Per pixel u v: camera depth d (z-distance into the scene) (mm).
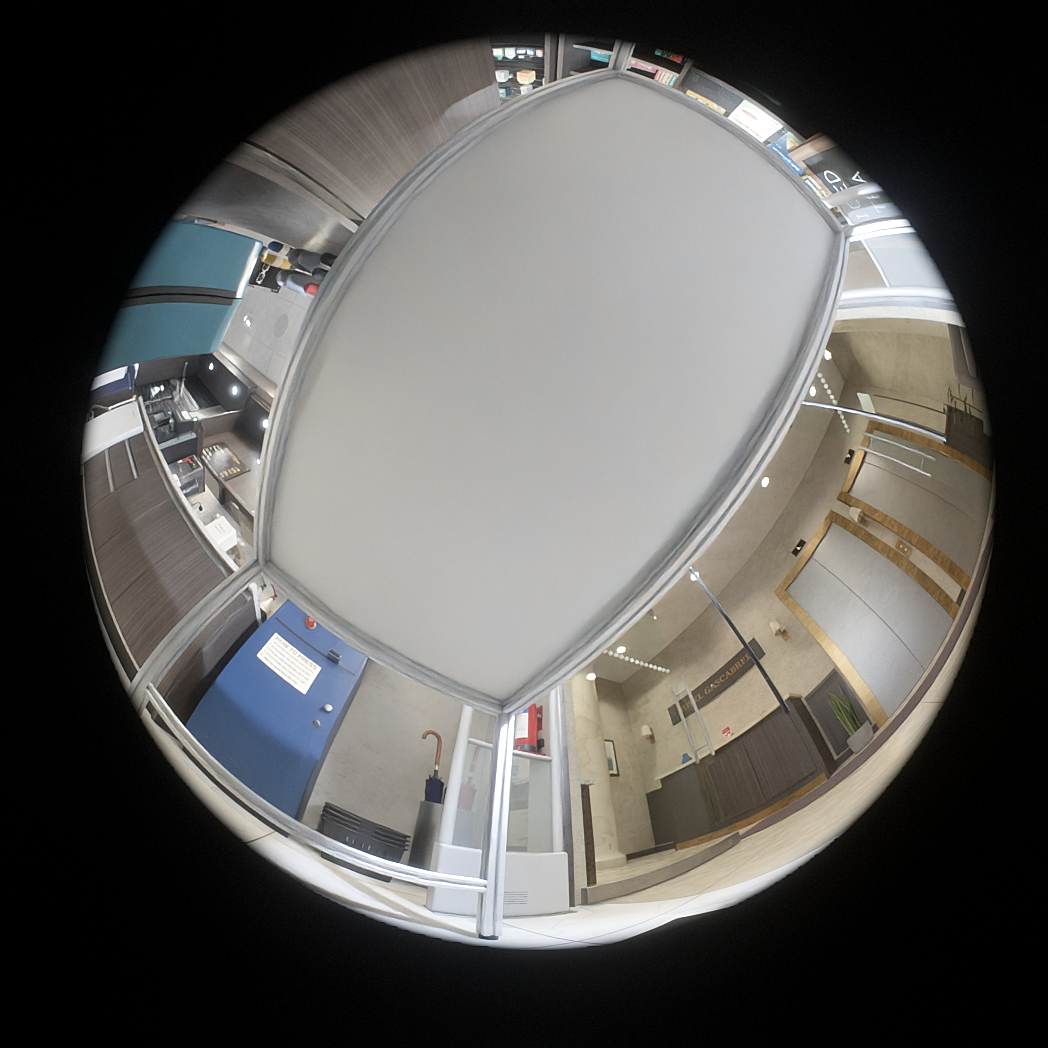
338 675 845
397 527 474
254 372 2072
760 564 2932
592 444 427
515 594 516
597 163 257
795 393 350
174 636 151
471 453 432
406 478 445
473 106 187
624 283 345
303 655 797
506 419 416
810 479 2650
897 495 1226
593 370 392
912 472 1033
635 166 253
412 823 591
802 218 224
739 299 337
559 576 502
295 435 418
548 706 1094
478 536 477
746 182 222
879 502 1473
